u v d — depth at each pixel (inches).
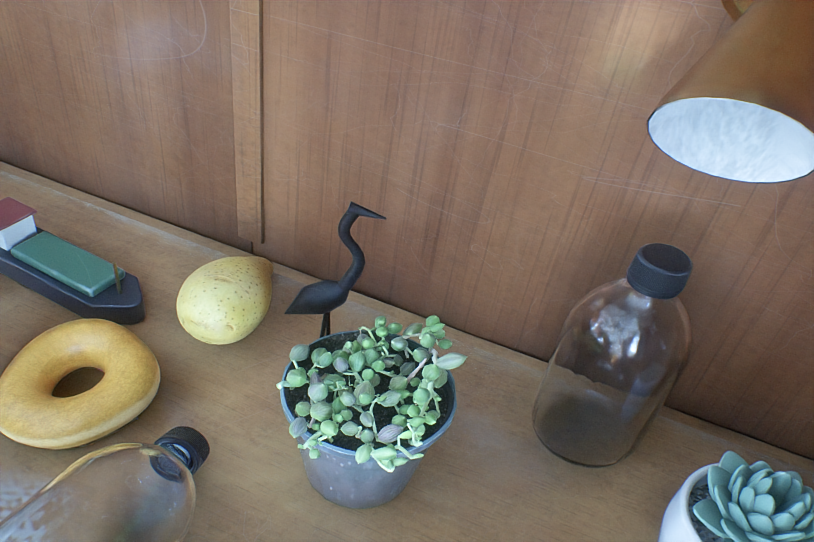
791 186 16.91
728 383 20.98
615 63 16.83
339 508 18.44
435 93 19.15
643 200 18.61
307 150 22.04
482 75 18.32
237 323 20.44
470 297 22.97
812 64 11.45
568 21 16.68
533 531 18.52
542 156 19.00
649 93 16.93
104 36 22.57
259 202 23.99
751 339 19.79
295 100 21.10
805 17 11.84
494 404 21.58
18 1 23.14
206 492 18.39
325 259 24.57
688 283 19.53
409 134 20.24
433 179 20.82
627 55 16.61
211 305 20.20
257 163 22.97
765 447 21.40
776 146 12.80
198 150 23.89
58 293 22.33
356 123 20.73
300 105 21.14
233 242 25.94
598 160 18.44
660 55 16.33
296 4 19.22
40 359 19.26
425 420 15.10
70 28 22.94
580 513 19.06
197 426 19.89
